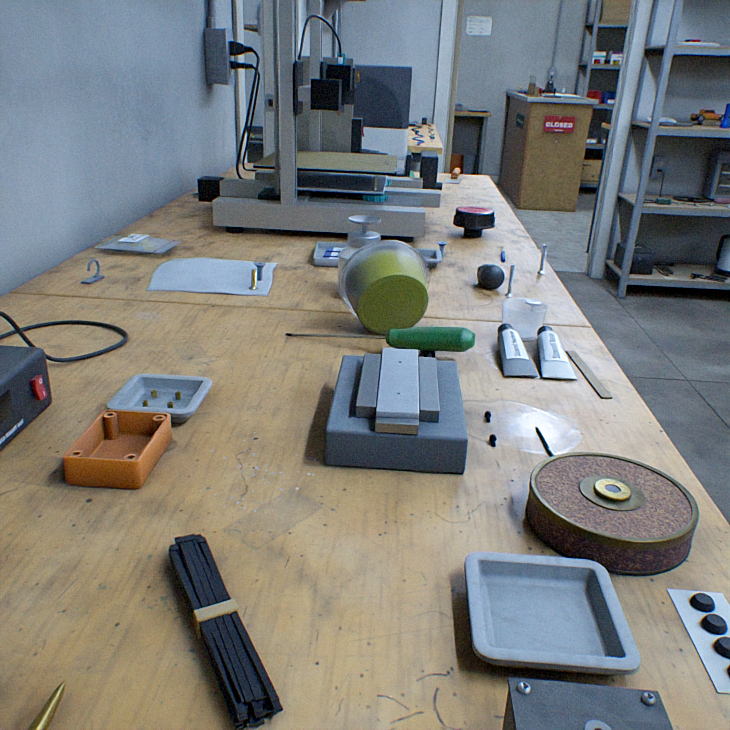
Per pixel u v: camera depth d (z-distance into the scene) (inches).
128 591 14.86
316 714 12.28
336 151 57.00
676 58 153.46
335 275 37.50
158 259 38.86
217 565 15.72
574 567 15.42
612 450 21.30
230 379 24.81
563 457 18.94
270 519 17.37
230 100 70.89
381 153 57.53
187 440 20.75
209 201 50.94
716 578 16.09
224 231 45.80
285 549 16.33
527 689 11.16
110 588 14.93
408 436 19.23
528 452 20.96
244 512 17.59
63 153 37.24
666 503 17.14
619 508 16.80
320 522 17.34
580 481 17.88
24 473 18.81
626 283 157.16
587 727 10.52
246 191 50.55
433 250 41.37
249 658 12.89
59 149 36.79
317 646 13.68
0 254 31.98
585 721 10.77
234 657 12.78
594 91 284.46
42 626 13.89
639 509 16.85
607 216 166.65
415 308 28.97
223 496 18.19
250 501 18.03
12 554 15.81
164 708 12.27
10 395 19.91
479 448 21.06
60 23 36.24
